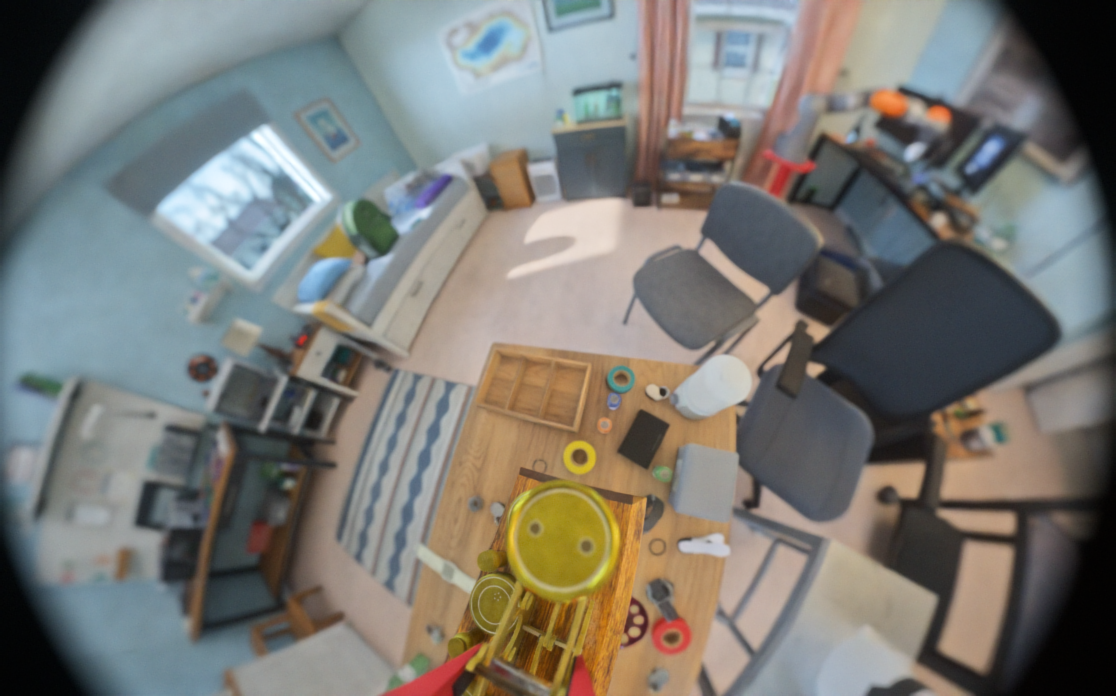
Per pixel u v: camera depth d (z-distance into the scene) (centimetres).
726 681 41.1
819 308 95.3
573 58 114.3
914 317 23.5
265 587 81.1
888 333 30.0
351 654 59.4
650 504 34.8
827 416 50.1
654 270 91.3
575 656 6.6
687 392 36.9
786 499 47.5
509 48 110.5
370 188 179.7
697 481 29.7
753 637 48.2
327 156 131.1
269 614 62.8
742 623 53.3
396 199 178.1
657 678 19.0
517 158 184.9
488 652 6.3
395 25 86.7
